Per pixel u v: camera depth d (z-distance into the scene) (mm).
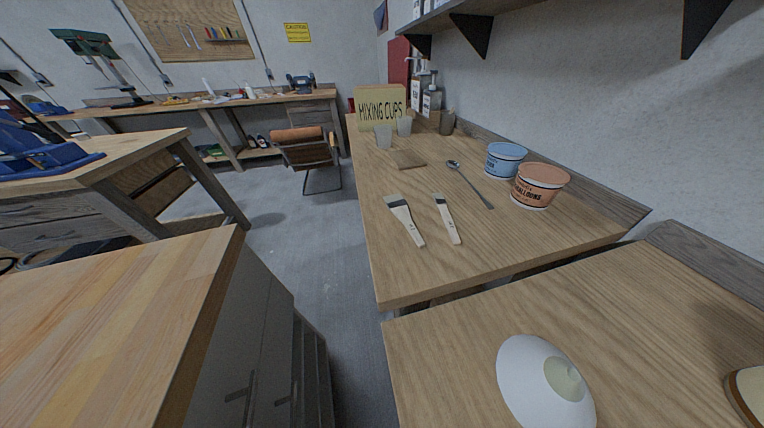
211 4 1974
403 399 208
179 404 198
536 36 541
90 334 231
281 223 1784
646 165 380
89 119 2266
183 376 211
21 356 211
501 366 226
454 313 282
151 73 2181
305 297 1221
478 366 231
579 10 432
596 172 470
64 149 705
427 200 509
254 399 270
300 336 658
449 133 936
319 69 2624
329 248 1543
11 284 286
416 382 220
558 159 558
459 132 984
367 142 871
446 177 606
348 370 924
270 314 457
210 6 1981
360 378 900
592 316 273
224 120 2687
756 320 261
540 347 221
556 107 532
